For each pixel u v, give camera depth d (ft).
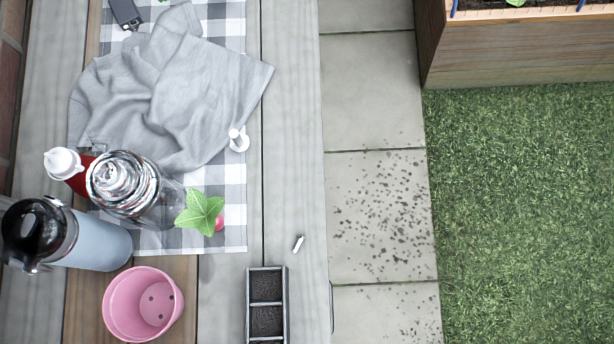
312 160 3.099
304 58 3.262
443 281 5.637
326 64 6.283
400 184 5.906
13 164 3.200
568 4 4.587
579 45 5.249
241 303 2.901
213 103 3.171
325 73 6.254
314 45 3.283
